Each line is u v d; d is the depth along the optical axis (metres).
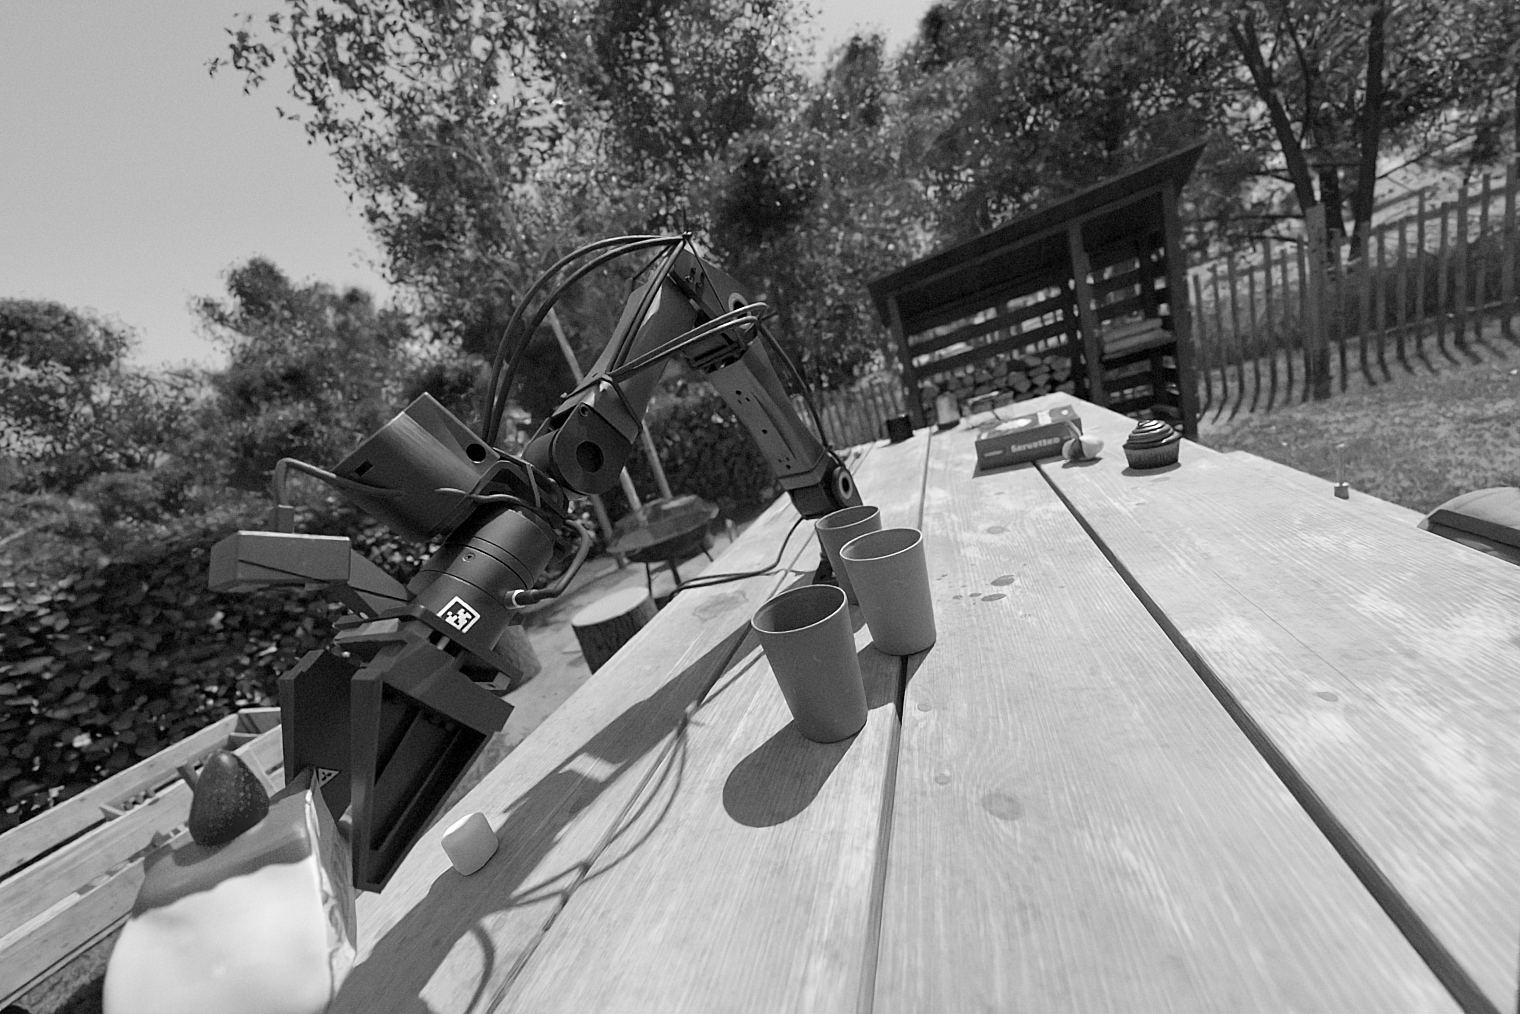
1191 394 2.937
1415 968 0.165
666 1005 0.227
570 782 0.414
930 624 0.429
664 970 0.242
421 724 0.241
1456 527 0.618
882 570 0.404
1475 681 0.250
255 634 2.804
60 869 1.061
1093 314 2.981
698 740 0.412
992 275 3.362
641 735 0.447
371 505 0.273
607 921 0.278
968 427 1.429
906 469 1.154
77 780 2.293
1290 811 0.222
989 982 0.198
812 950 0.229
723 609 0.679
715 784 0.355
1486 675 0.251
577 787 0.405
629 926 0.271
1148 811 0.242
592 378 0.403
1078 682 0.338
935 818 0.275
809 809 0.307
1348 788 0.222
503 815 0.401
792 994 0.215
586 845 0.339
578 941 0.272
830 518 0.585
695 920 0.262
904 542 0.456
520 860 0.346
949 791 0.288
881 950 0.221
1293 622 0.326
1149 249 3.096
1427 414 2.213
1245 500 0.502
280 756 1.408
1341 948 0.176
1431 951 0.173
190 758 1.545
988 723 0.329
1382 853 0.196
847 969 0.218
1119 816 0.244
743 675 0.490
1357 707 0.257
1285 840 0.212
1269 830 0.218
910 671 0.410
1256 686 0.288
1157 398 3.332
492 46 3.748
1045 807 0.260
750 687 0.465
